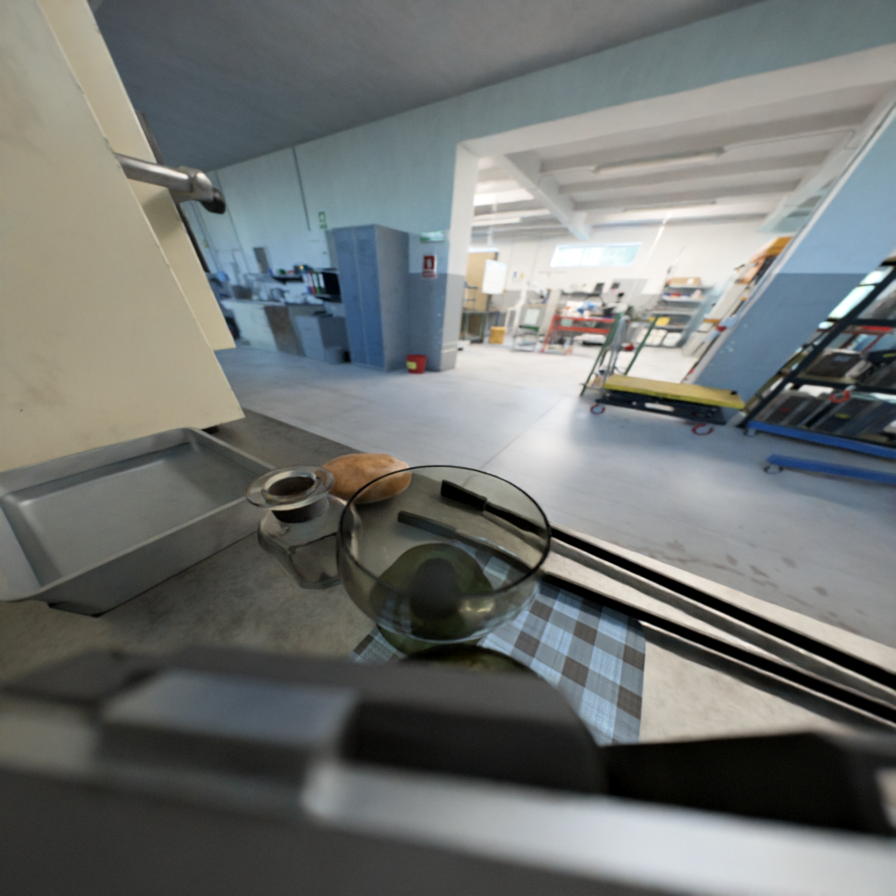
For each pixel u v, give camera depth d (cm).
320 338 395.9
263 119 267.5
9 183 23.1
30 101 22.3
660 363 504.8
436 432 217.9
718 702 17.5
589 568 26.0
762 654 18.3
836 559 120.5
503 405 278.1
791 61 152.1
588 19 160.3
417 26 168.5
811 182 334.7
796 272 190.1
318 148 303.1
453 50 184.0
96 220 27.1
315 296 397.8
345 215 330.2
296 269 397.4
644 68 176.0
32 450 30.6
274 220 386.3
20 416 28.9
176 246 36.3
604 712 16.8
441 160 254.4
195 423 41.6
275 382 319.3
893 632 93.7
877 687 18.5
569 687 17.8
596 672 18.5
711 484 167.8
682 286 601.8
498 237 751.6
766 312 206.8
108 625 20.2
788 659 19.8
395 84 216.0
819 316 195.5
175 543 22.0
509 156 321.1
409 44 180.9
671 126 291.9
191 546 23.3
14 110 22.0
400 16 162.9
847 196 165.6
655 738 16.0
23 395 28.5
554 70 194.1
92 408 32.6
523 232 705.0
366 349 370.0
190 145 322.8
